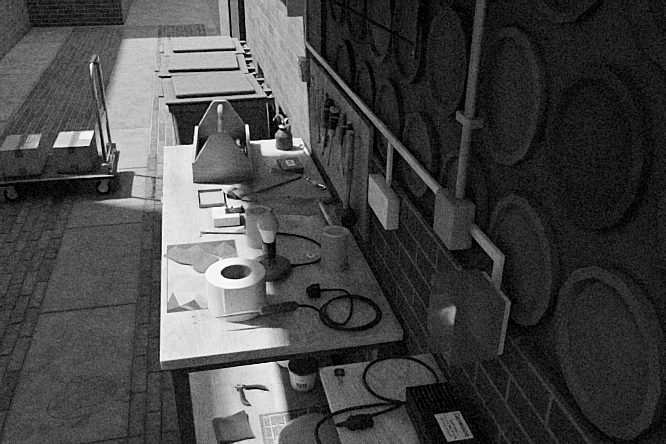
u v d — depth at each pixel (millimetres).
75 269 3466
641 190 768
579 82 859
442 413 1244
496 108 1113
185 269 1936
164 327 1680
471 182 1232
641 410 803
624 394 833
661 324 762
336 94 2155
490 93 1129
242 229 2164
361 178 1932
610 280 825
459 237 1209
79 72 7156
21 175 4183
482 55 1128
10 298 3214
